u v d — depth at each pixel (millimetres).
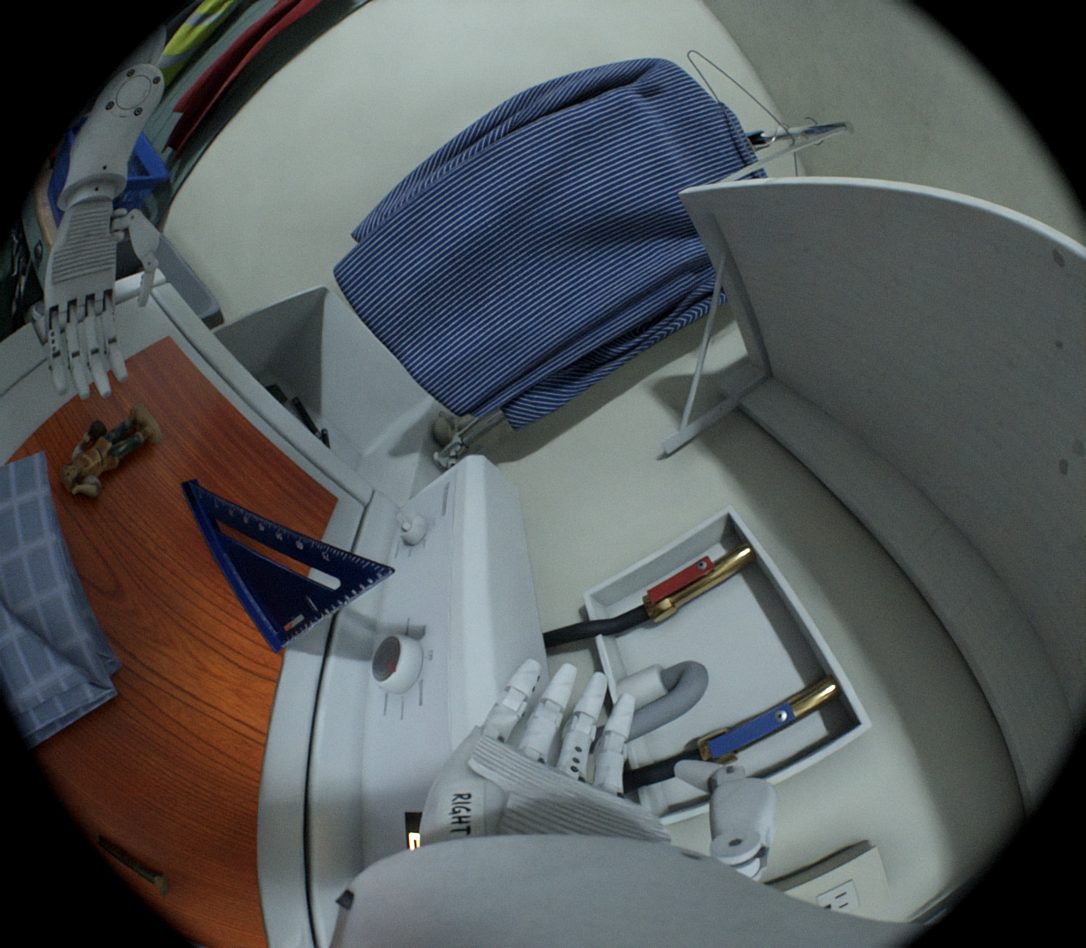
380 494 516
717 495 422
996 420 110
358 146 611
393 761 222
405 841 160
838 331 258
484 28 443
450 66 515
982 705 94
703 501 430
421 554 407
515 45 497
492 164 398
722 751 200
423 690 262
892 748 139
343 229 744
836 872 79
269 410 382
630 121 376
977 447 138
